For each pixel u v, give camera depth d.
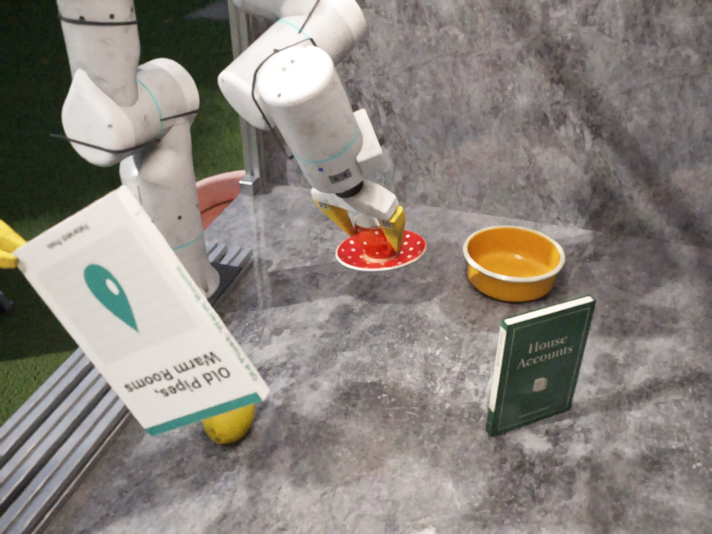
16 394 2.235
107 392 1.134
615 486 0.990
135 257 0.591
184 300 0.598
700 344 1.245
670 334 1.269
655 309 1.332
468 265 1.385
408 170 1.640
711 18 1.269
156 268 0.590
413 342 1.259
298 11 0.928
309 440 1.068
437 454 1.043
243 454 1.046
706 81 1.330
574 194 1.542
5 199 3.339
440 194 1.648
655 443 1.055
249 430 1.086
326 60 0.843
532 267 1.452
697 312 1.323
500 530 0.932
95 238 0.593
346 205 1.048
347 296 1.376
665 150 1.426
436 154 1.595
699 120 1.373
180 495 0.984
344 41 0.952
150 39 5.480
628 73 1.368
